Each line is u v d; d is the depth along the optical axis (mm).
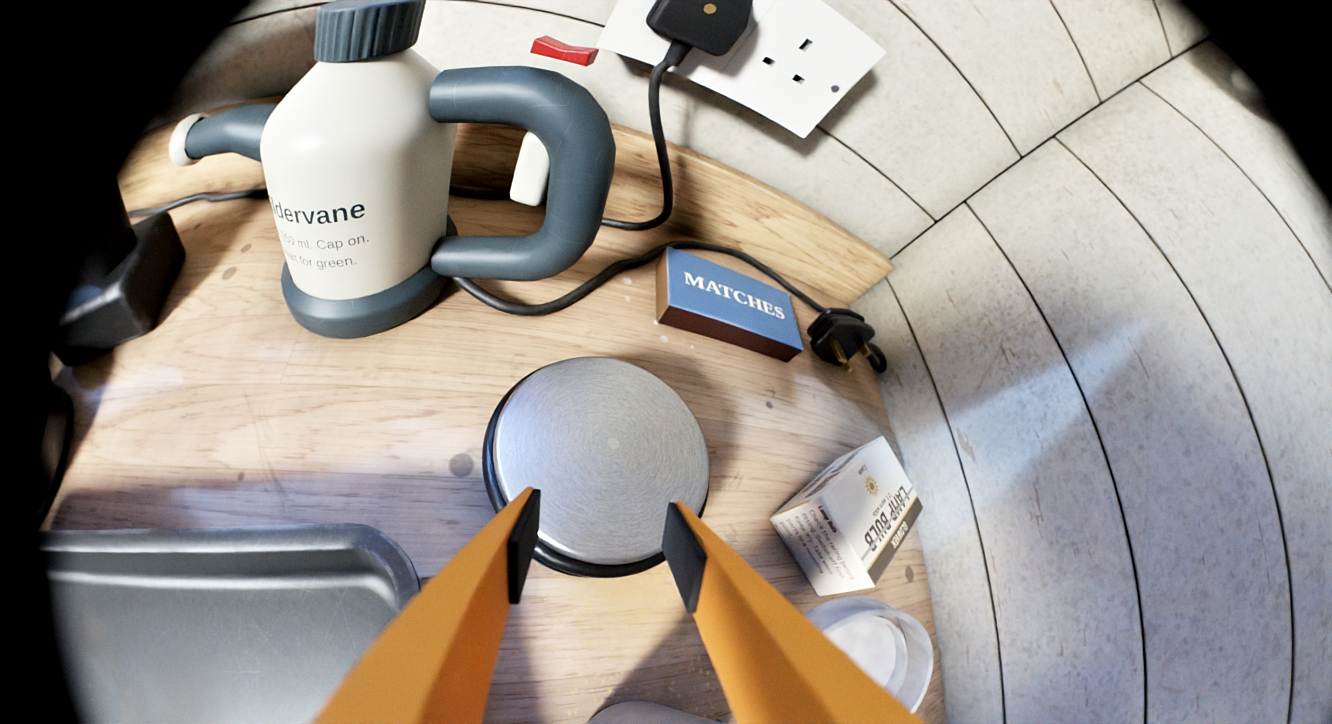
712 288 248
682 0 86
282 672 83
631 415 157
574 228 139
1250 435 90
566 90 83
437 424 153
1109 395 182
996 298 254
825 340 295
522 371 183
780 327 272
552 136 97
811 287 361
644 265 251
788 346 273
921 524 326
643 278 246
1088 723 172
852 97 178
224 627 71
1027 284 227
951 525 300
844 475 215
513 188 120
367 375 137
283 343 112
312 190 63
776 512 236
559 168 111
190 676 51
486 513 155
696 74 143
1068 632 203
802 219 278
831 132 209
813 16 104
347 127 54
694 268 246
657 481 154
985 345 268
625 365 166
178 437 68
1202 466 124
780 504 244
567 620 160
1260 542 83
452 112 78
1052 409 223
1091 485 198
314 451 116
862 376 351
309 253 86
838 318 281
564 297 201
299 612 95
